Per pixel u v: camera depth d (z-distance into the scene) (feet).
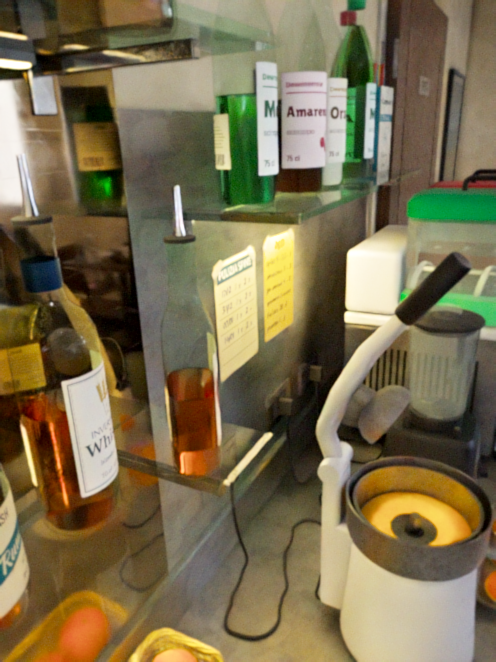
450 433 3.543
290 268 3.737
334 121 2.642
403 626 2.374
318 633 2.805
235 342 3.129
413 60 5.591
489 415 4.006
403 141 5.650
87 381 1.461
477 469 3.566
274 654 2.701
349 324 4.305
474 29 10.372
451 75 8.760
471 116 10.882
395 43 4.951
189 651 2.555
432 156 7.400
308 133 2.336
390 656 2.446
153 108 2.211
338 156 2.717
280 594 3.052
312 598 3.017
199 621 2.901
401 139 5.582
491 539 3.394
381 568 2.374
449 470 2.675
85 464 1.520
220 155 2.046
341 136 2.697
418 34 5.638
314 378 4.318
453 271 2.010
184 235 1.664
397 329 2.207
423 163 6.894
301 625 2.854
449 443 3.452
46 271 1.385
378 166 3.724
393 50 5.018
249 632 2.825
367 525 2.298
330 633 2.802
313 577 3.160
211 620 2.904
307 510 3.724
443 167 9.273
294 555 3.330
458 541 2.231
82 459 1.509
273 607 2.969
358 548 2.413
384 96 3.610
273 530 3.548
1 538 1.217
